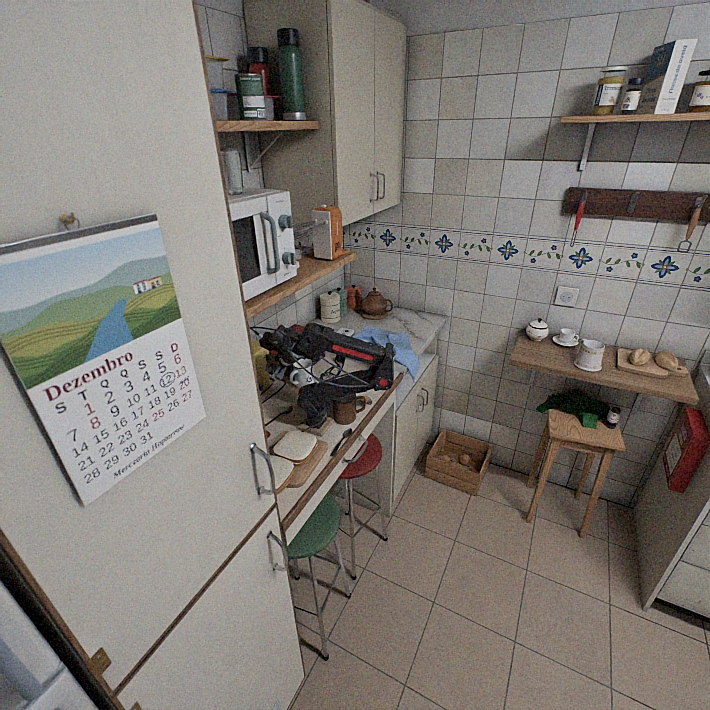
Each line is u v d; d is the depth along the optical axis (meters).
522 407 2.173
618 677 1.487
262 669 1.109
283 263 1.175
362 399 1.443
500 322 2.018
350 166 1.486
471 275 1.980
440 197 1.885
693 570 1.499
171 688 0.778
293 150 1.454
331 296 2.045
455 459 2.458
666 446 1.706
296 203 1.547
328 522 1.363
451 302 2.092
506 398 2.192
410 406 1.955
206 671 0.871
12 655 0.450
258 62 1.299
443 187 1.858
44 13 0.386
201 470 0.719
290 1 1.238
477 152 1.730
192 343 0.637
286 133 1.437
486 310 2.024
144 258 0.521
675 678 1.482
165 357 0.585
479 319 2.063
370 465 1.594
